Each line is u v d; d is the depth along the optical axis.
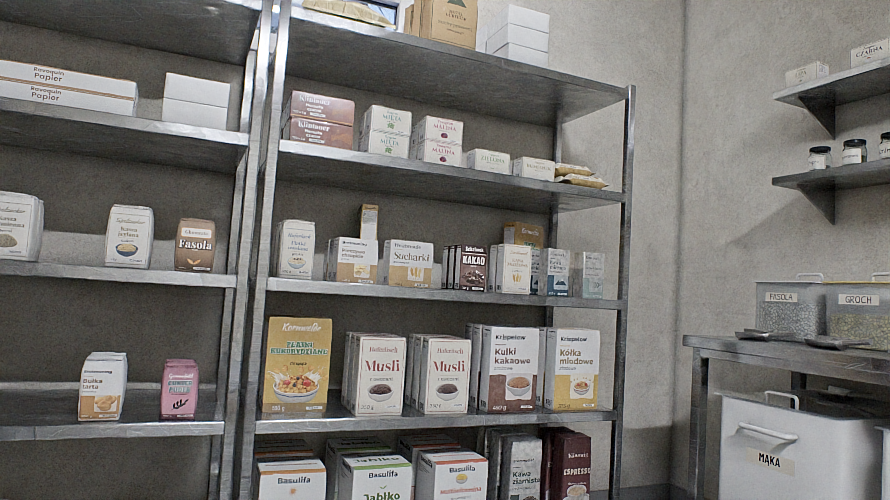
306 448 1.930
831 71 2.272
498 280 1.990
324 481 1.712
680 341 2.858
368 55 1.935
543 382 2.092
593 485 2.654
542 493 2.123
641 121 2.861
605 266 2.733
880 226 2.060
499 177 1.940
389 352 1.794
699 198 2.827
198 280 1.557
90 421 1.471
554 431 2.141
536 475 1.987
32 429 1.391
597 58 2.769
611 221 2.759
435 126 1.889
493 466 2.061
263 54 1.650
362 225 2.046
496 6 2.557
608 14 2.808
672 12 2.978
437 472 1.858
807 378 2.257
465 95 2.270
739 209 2.613
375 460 1.847
